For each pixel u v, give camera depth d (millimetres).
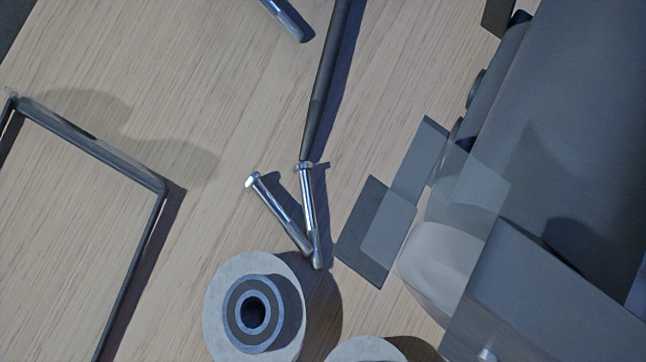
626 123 662
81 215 868
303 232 864
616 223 657
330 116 885
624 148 660
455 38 899
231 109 887
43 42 901
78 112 887
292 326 826
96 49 899
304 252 846
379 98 888
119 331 848
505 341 644
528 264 617
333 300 852
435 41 899
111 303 853
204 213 868
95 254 861
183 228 866
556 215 647
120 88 891
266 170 876
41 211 869
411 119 884
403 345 844
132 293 854
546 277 615
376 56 896
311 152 879
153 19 904
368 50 897
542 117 670
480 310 627
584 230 649
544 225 646
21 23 1854
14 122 886
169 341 846
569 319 610
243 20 904
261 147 880
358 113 886
